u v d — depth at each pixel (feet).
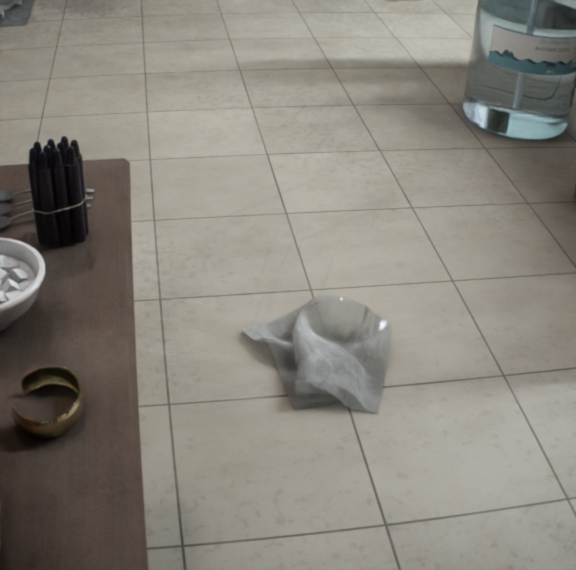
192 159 5.892
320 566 3.193
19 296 2.123
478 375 4.147
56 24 8.255
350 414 3.897
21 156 5.864
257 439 3.745
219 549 3.242
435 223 5.317
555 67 6.018
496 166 6.008
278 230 5.172
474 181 5.802
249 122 6.423
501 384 4.097
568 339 4.404
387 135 6.336
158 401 3.915
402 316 4.519
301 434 3.781
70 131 6.210
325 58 7.629
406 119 6.595
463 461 3.671
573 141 6.444
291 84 7.079
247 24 8.352
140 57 7.503
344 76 7.281
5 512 1.740
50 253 2.554
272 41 7.954
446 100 6.957
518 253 5.074
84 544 1.687
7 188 2.872
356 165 5.912
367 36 8.199
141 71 7.222
